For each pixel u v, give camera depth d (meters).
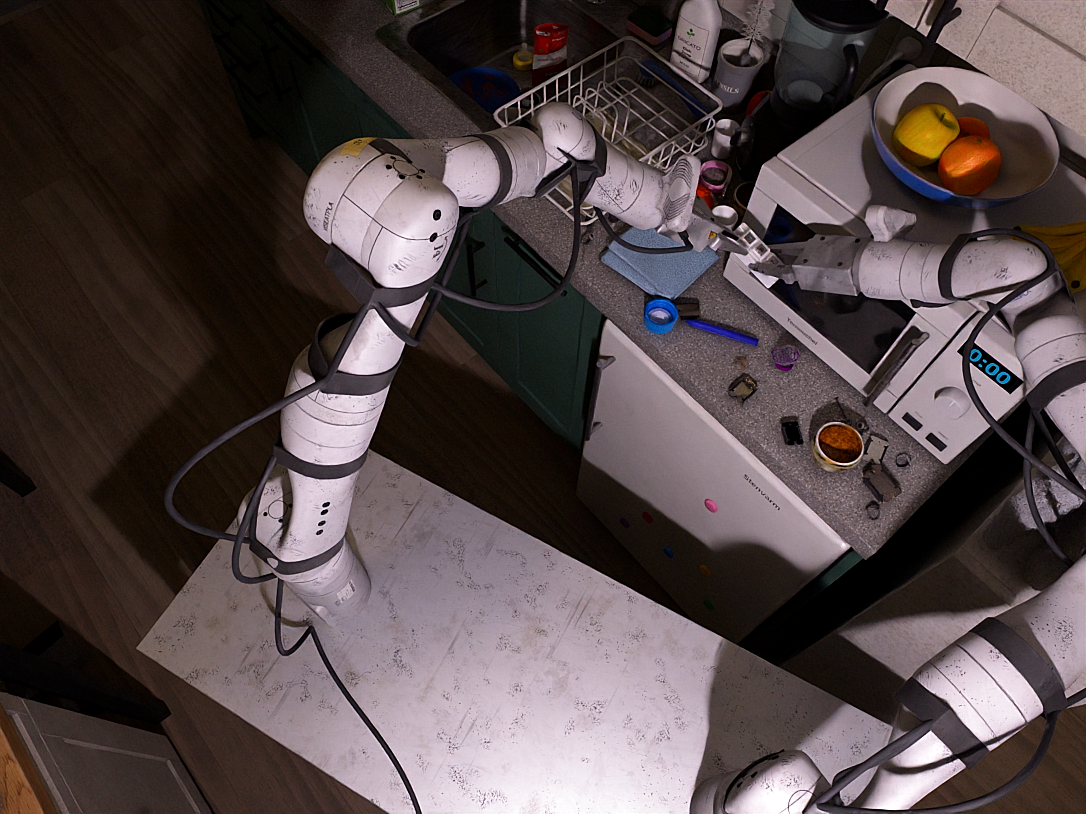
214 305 2.402
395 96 1.542
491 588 1.154
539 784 1.033
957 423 1.103
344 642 1.114
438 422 2.228
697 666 1.107
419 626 1.126
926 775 0.708
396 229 0.585
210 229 2.540
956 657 0.734
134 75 2.877
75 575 2.004
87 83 2.854
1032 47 0.841
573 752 1.052
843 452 1.177
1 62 2.904
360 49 1.605
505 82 1.793
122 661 1.907
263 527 0.853
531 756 1.048
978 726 0.702
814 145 1.125
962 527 1.268
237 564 0.781
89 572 2.009
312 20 1.647
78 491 2.112
